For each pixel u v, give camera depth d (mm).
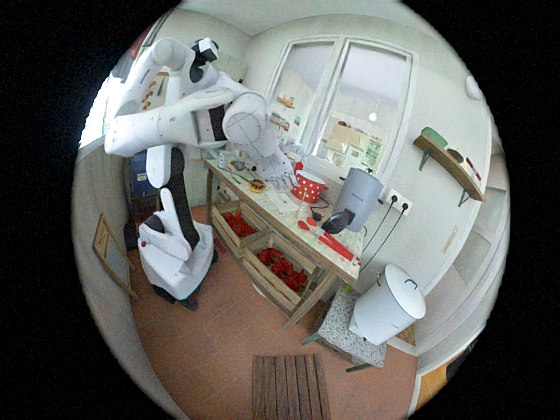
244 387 329
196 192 1415
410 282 454
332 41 528
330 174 850
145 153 694
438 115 302
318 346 699
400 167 572
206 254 736
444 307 504
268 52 848
